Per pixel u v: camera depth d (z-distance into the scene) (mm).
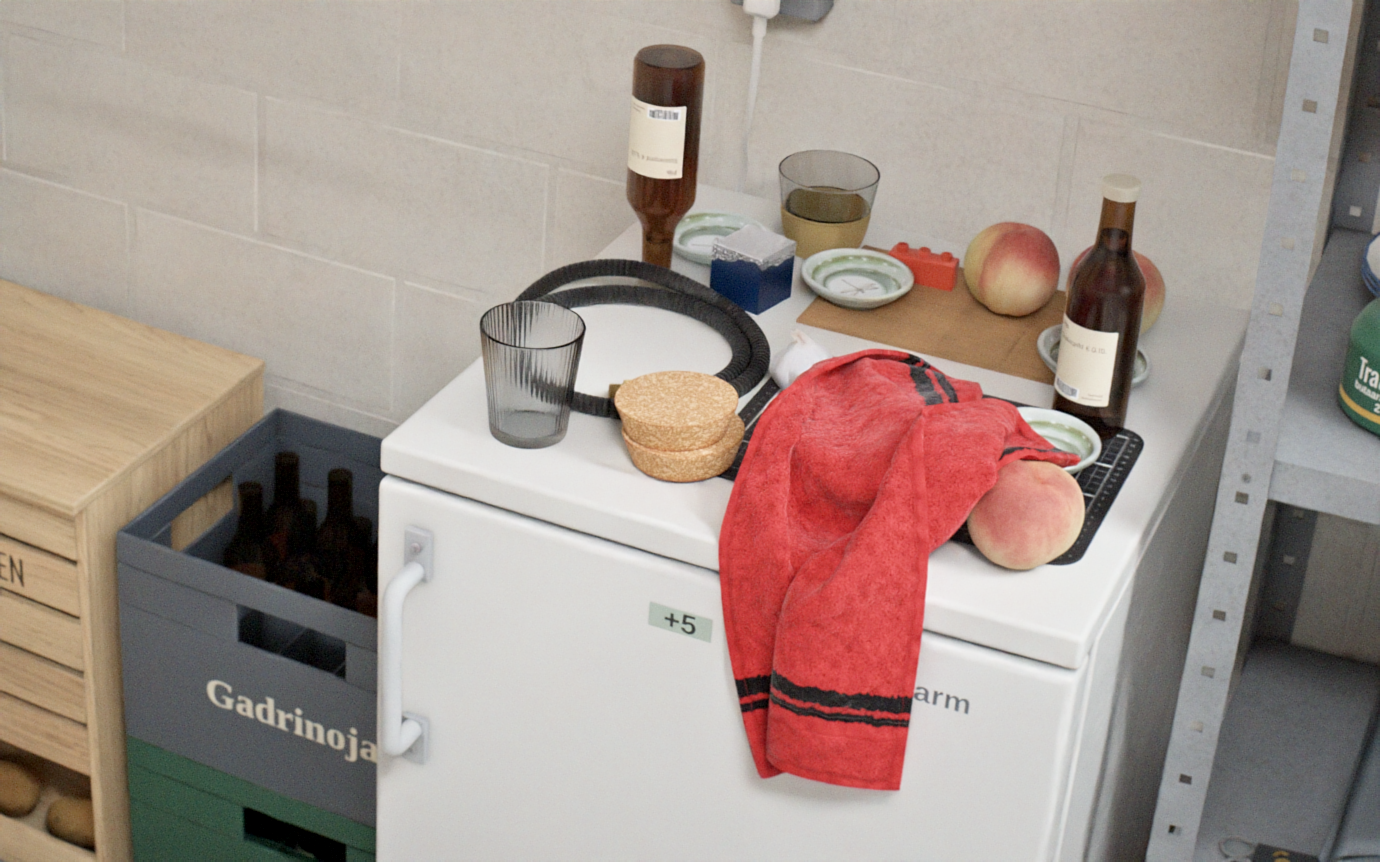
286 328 2656
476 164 2492
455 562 1879
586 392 1971
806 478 1787
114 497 2418
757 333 2048
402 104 2511
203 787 2438
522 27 2425
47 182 2744
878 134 2297
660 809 1867
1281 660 2226
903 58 2265
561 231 2472
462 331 2559
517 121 2458
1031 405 1980
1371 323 1774
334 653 2507
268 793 2400
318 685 2326
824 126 2318
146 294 2728
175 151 2651
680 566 1800
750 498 1778
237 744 2398
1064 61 2200
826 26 2289
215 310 2691
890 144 2295
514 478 1841
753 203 2327
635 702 1846
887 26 2263
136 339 2667
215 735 2407
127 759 2526
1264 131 2140
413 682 1933
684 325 2089
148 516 2424
